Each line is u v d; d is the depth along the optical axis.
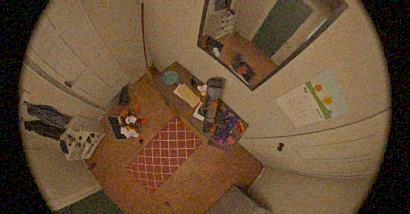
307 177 0.697
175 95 0.963
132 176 1.231
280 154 0.933
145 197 1.151
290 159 0.834
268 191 1.079
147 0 0.559
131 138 1.439
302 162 0.686
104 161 1.172
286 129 0.643
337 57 0.145
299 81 0.364
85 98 0.938
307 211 0.327
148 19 0.799
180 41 0.792
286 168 1.046
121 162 1.266
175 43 0.861
